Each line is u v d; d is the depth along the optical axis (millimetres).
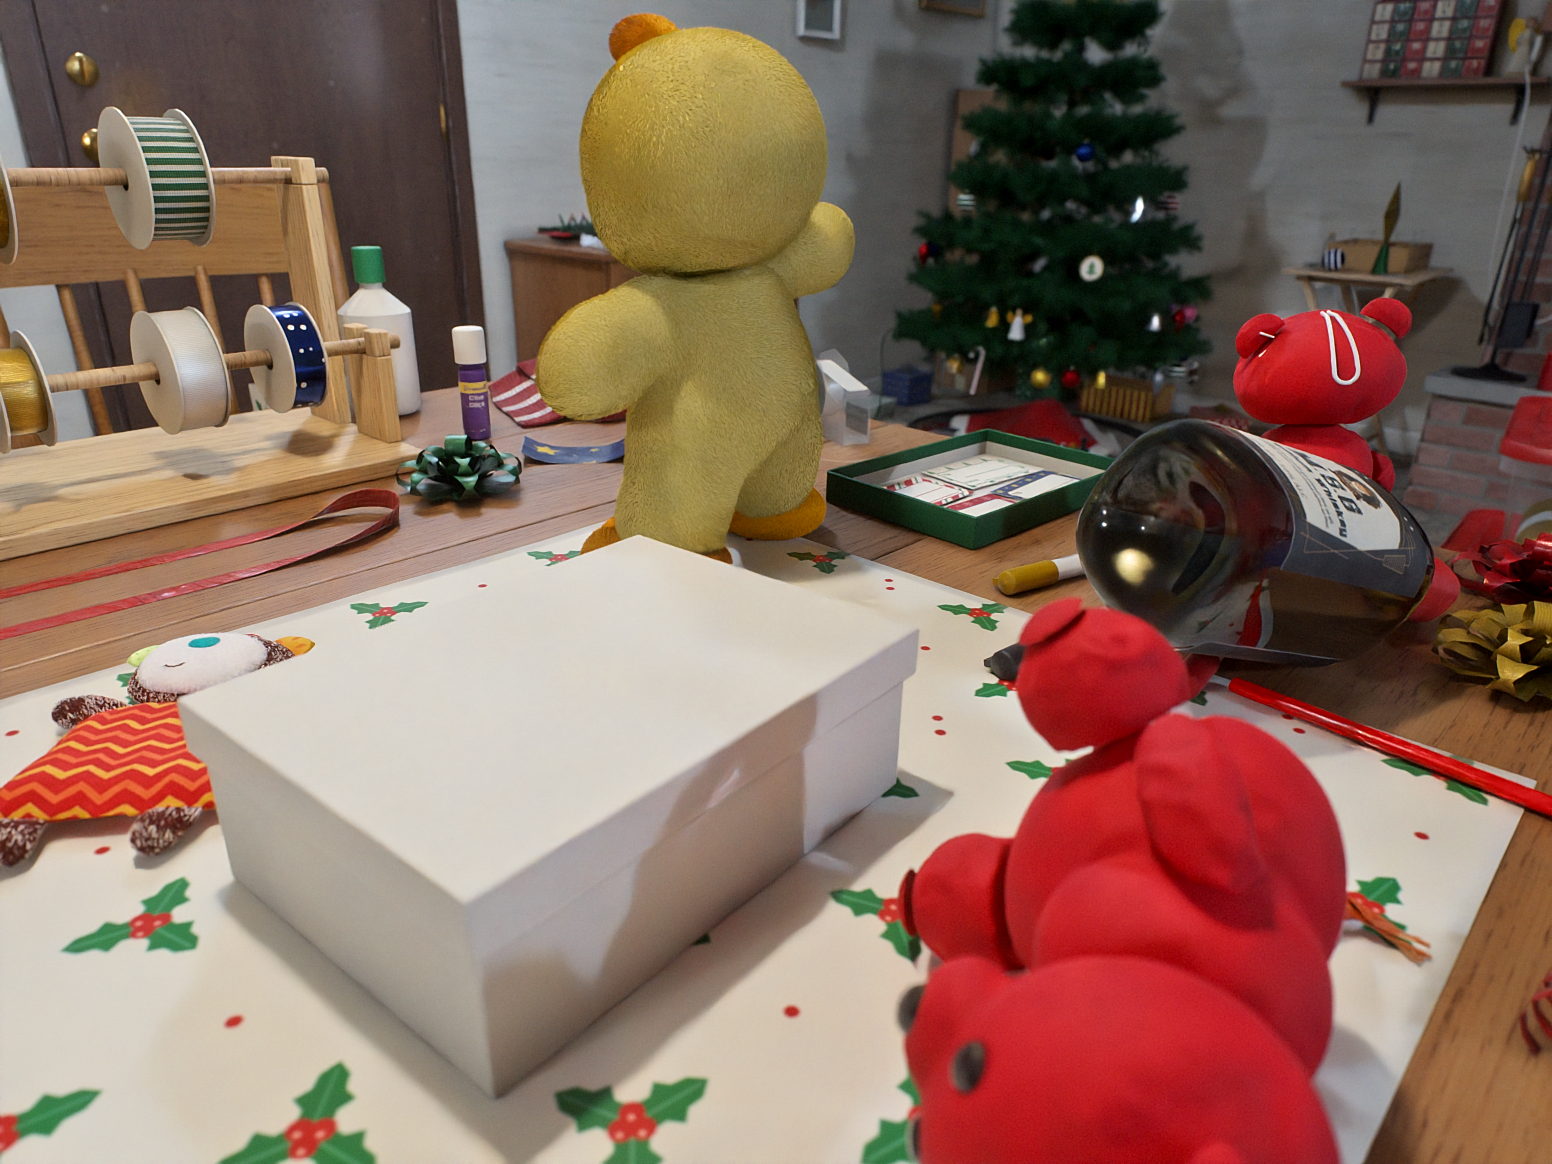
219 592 563
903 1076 278
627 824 276
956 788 404
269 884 326
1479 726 457
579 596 398
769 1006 300
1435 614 546
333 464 737
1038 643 274
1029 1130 178
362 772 285
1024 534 673
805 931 329
